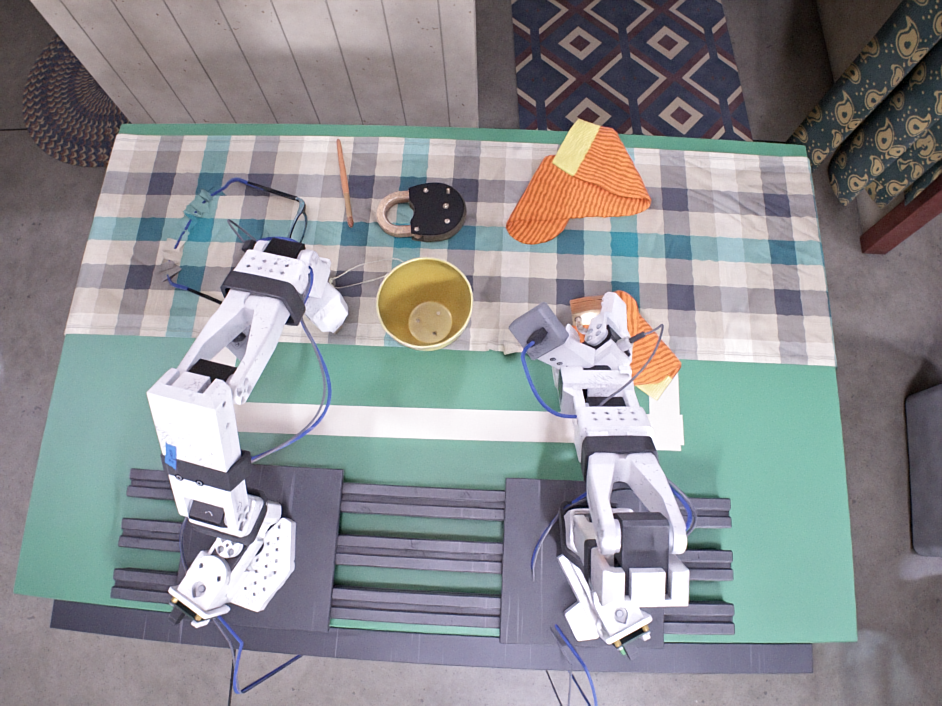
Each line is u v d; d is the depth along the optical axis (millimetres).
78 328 710
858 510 1318
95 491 657
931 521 1230
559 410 678
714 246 731
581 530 446
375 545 610
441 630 615
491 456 665
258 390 688
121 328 711
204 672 1241
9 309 1481
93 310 717
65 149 1609
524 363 463
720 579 596
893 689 1209
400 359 697
